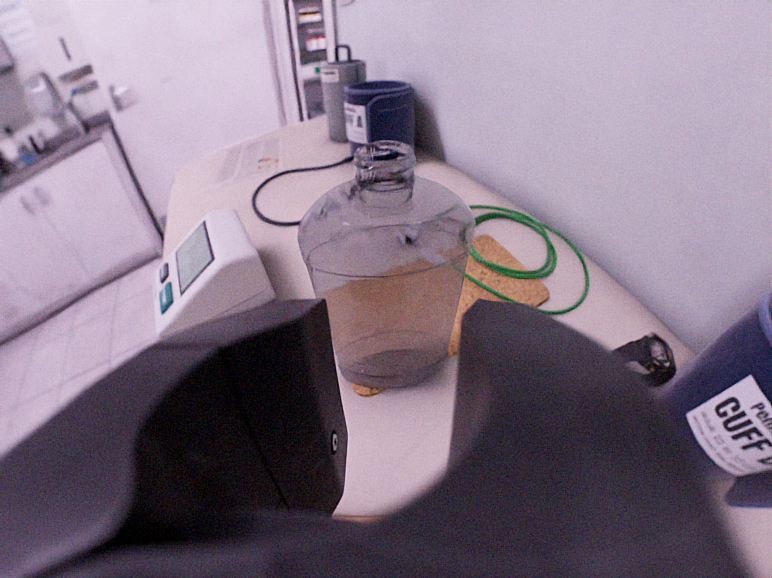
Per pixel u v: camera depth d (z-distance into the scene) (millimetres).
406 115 477
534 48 278
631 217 273
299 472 64
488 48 335
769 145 113
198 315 261
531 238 380
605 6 176
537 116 332
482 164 469
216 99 1322
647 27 156
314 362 72
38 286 1052
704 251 198
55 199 932
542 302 301
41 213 907
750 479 111
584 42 220
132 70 954
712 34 114
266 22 1186
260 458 51
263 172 549
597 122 261
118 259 1360
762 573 75
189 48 1052
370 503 179
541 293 308
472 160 485
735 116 129
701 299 213
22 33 630
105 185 1095
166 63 1036
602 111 249
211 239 279
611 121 245
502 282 322
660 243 247
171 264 293
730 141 141
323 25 1612
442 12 359
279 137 695
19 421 723
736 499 105
